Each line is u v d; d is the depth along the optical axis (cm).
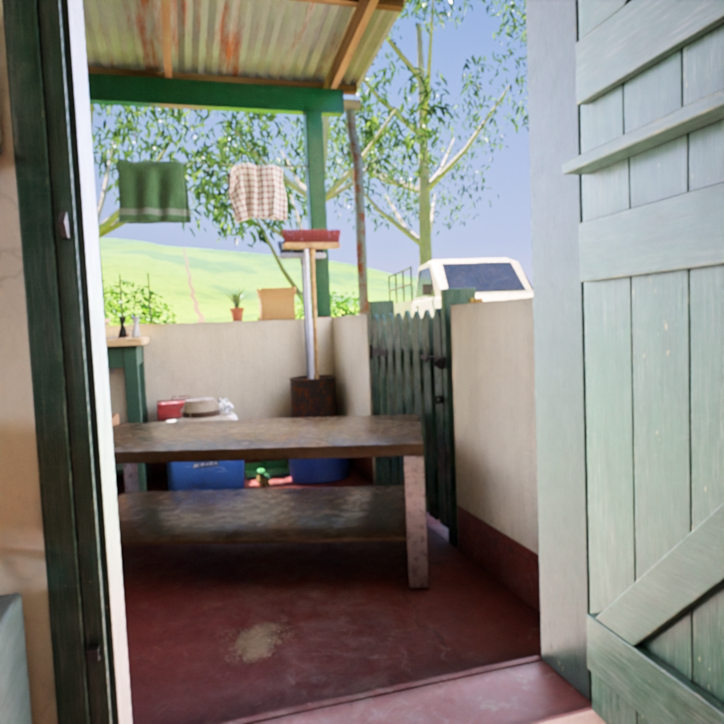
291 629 164.7
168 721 127.9
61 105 93.1
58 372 93.9
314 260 369.4
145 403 338.1
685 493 96.0
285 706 131.3
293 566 208.1
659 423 100.7
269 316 362.7
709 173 88.1
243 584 195.2
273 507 221.2
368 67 381.3
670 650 101.2
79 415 96.0
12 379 93.6
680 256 91.6
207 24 328.0
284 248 332.0
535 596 169.6
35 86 91.1
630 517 109.0
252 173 359.7
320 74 385.5
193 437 209.4
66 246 94.3
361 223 405.7
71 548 95.7
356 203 405.5
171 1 305.6
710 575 89.8
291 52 358.1
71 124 95.9
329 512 212.4
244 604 180.9
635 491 107.3
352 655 150.4
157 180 346.6
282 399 367.6
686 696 95.5
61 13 93.8
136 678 144.4
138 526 206.0
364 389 317.5
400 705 130.1
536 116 134.2
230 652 154.3
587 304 117.6
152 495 244.8
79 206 96.8
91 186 108.7
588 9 112.2
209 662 150.0
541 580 143.3
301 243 332.2
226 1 310.0
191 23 325.8
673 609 97.5
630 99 102.9
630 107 103.0
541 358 137.9
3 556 94.5
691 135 90.8
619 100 105.6
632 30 98.7
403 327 255.8
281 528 197.6
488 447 191.0
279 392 366.9
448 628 161.6
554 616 139.0
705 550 90.4
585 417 124.5
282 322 365.4
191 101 347.0
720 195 84.0
